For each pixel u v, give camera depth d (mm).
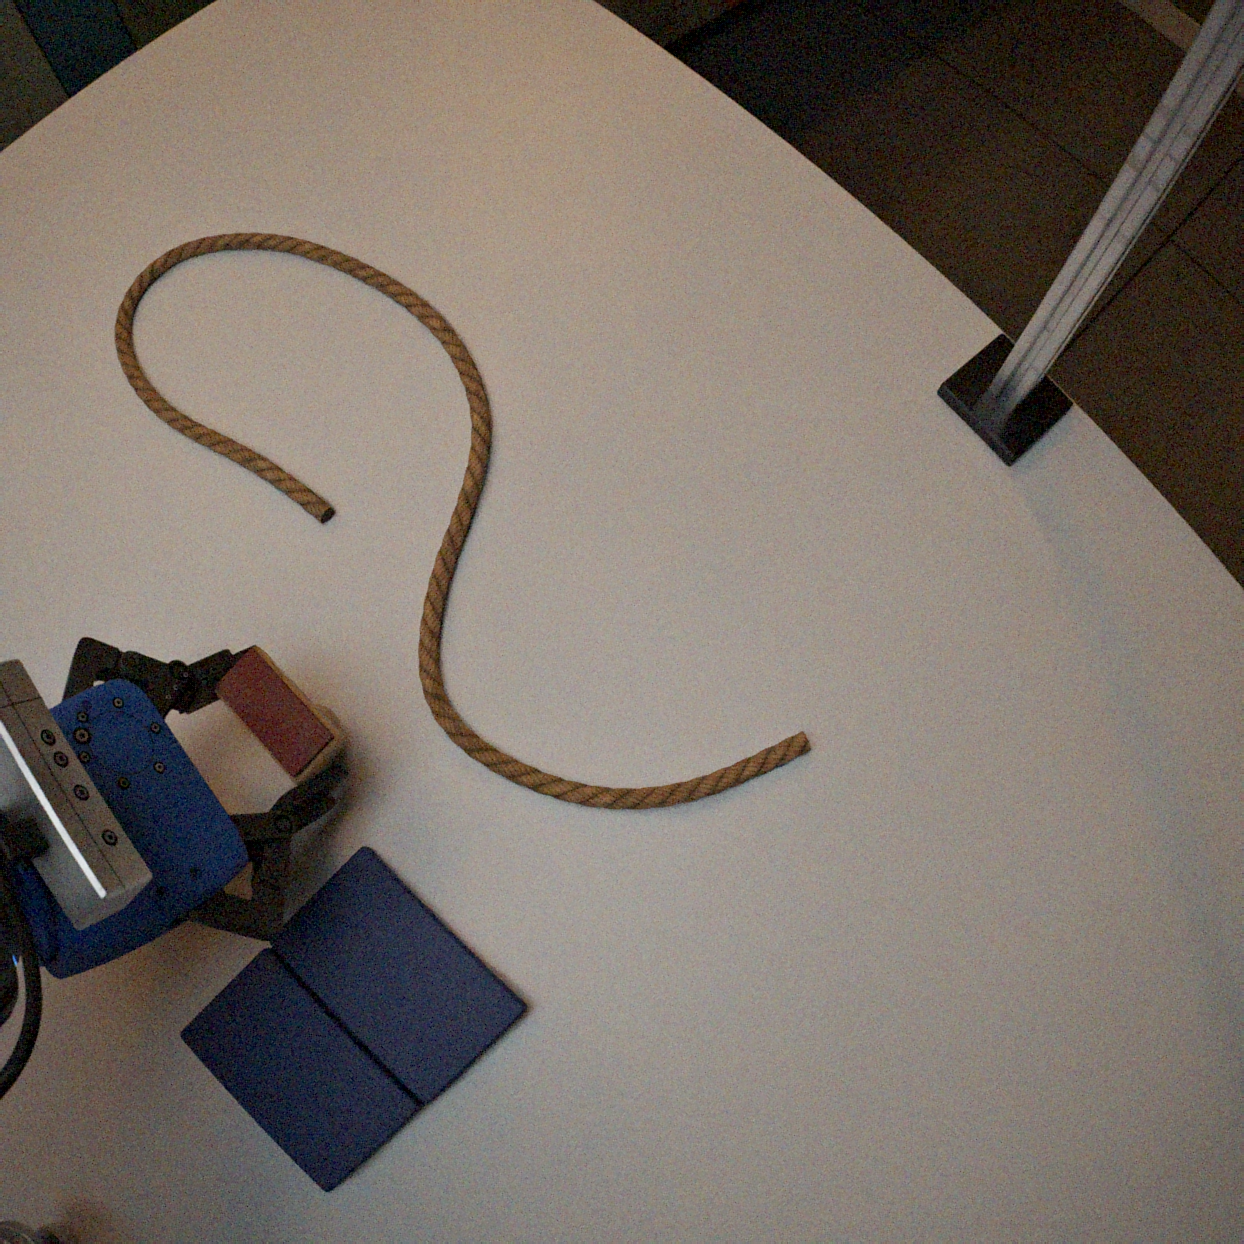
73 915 277
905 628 522
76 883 274
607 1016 466
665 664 516
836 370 565
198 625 521
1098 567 532
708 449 550
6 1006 285
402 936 462
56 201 612
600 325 573
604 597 526
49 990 461
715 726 507
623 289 580
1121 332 1513
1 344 577
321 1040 446
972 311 579
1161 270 1554
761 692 512
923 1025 463
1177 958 469
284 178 609
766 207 599
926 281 584
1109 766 500
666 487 544
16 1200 422
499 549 534
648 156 611
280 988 453
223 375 565
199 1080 451
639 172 607
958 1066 457
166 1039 457
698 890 484
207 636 519
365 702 510
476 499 534
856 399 560
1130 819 492
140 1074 450
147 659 419
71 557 532
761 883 485
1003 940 475
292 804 419
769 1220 435
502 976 471
